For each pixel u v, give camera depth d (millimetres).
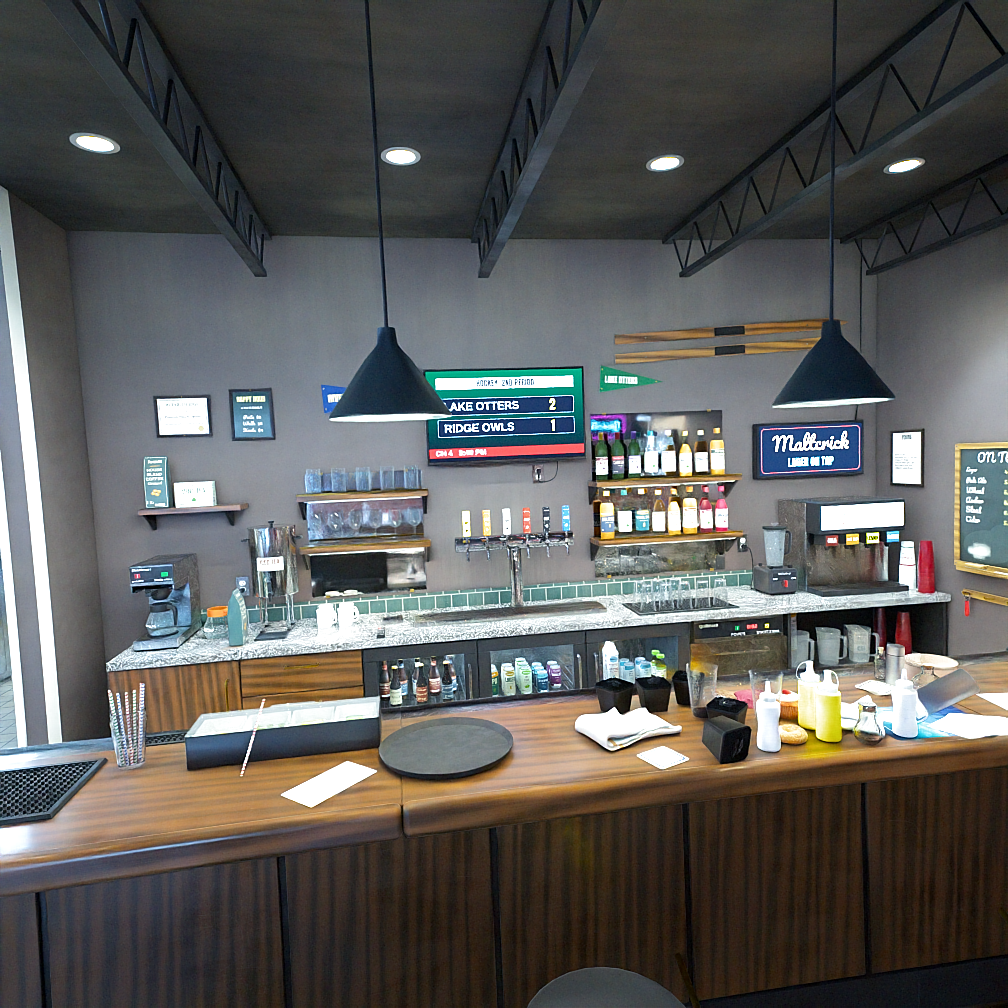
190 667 3438
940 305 4084
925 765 1713
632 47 2280
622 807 1593
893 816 2220
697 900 2130
